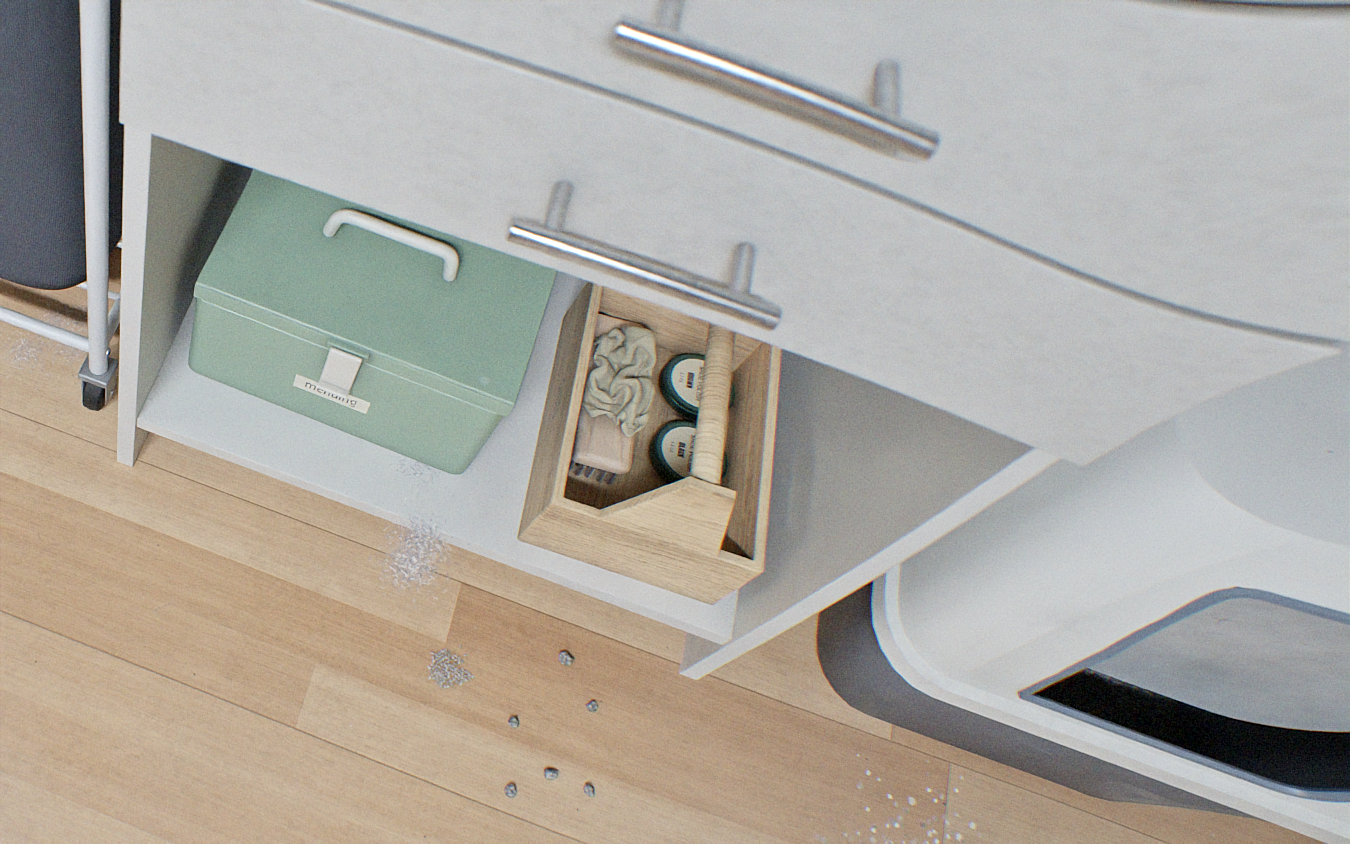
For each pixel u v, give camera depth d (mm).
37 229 971
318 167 607
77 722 963
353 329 889
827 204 504
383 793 954
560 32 482
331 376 917
